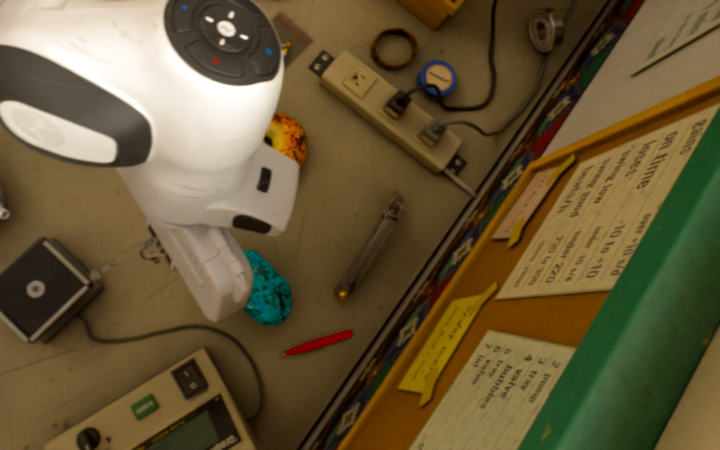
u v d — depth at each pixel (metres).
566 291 0.414
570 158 0.579
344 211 0.824
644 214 0.393
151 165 0.421
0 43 0.346
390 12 0.890
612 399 0.258
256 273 0.721
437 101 0.877
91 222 0.768
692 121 0.422
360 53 0.871
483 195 0.834
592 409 0.256
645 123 0.489
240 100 0.352
